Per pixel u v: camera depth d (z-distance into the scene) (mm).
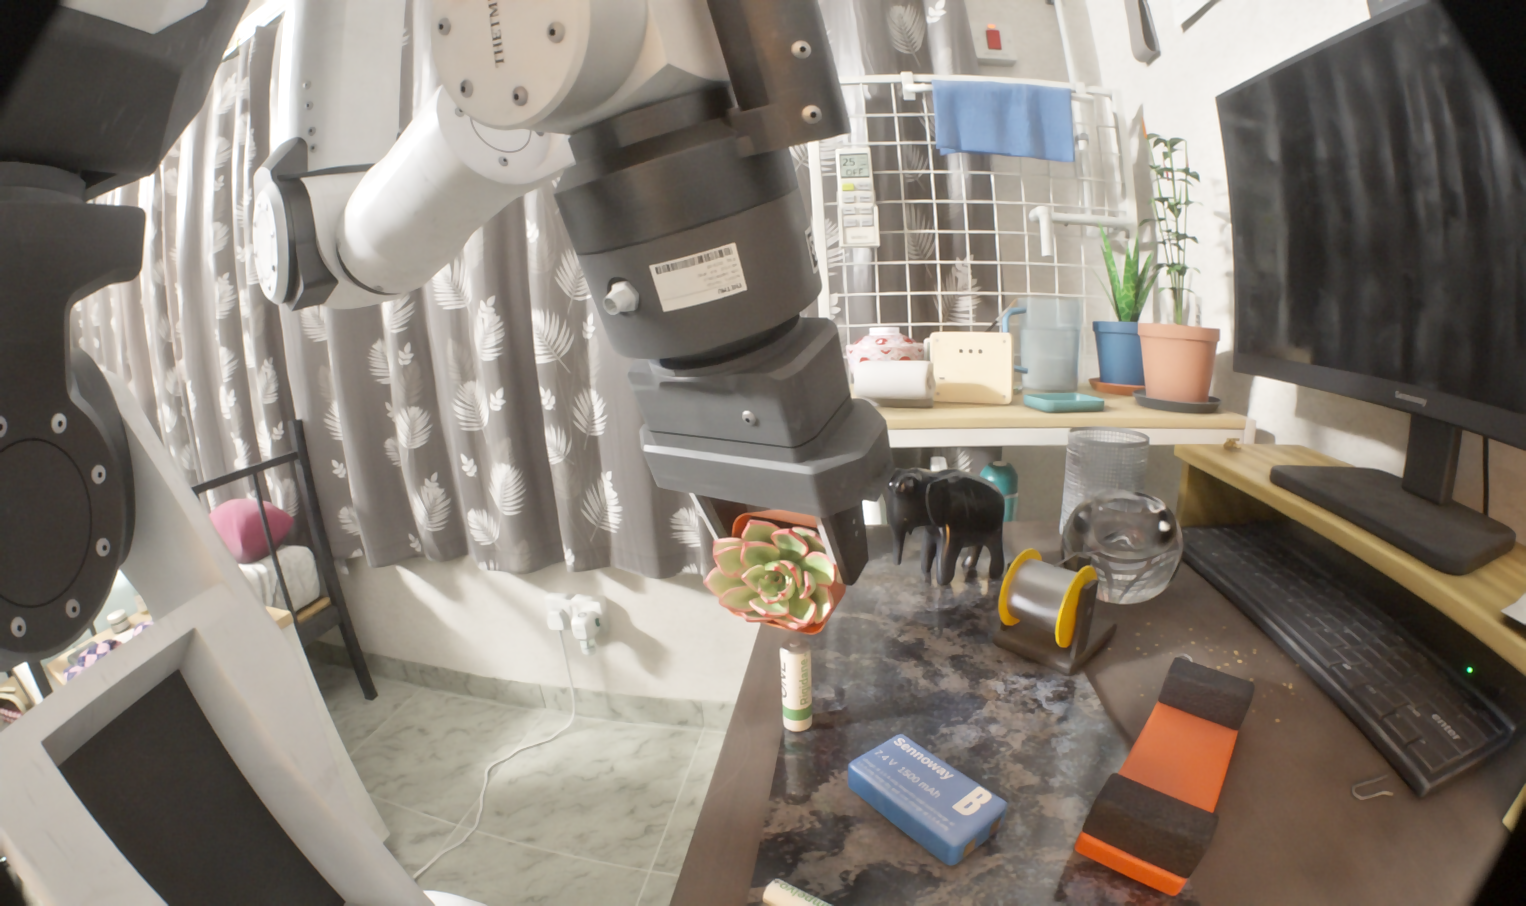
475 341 1113
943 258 956
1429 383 199
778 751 264
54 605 98
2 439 75
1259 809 164
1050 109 696
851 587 436
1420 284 193
